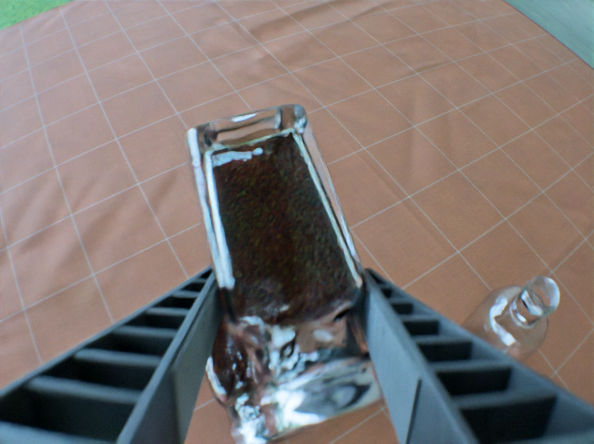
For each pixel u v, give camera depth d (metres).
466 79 0.478
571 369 0.292
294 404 0.123
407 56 0.492
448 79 0.474
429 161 0.400
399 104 0.442
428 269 0.337
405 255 0.343
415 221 0.361
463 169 0.398
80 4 0.543
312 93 0.442
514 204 0.379
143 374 0.083
